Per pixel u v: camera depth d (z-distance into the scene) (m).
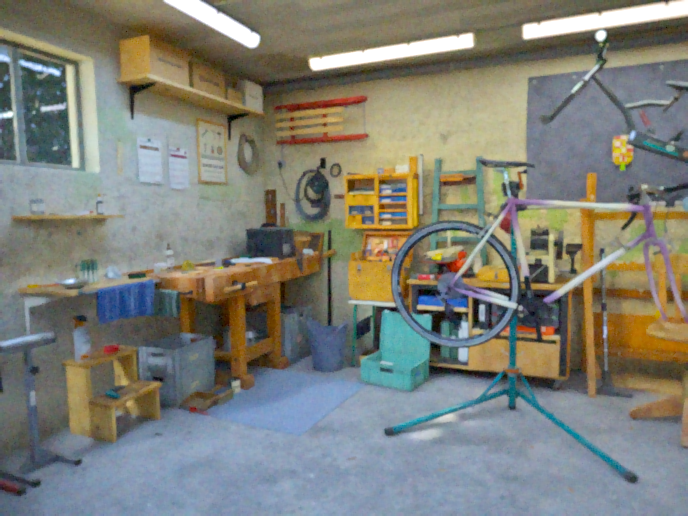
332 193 4.452
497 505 2.028
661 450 2.469
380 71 4.058
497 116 3.830
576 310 3.729
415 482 2.212
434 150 4.048
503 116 3.811
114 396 2.692
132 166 3.234
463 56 3.846
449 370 3.774
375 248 4.078
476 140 3.908
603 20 2.956
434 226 2.533
